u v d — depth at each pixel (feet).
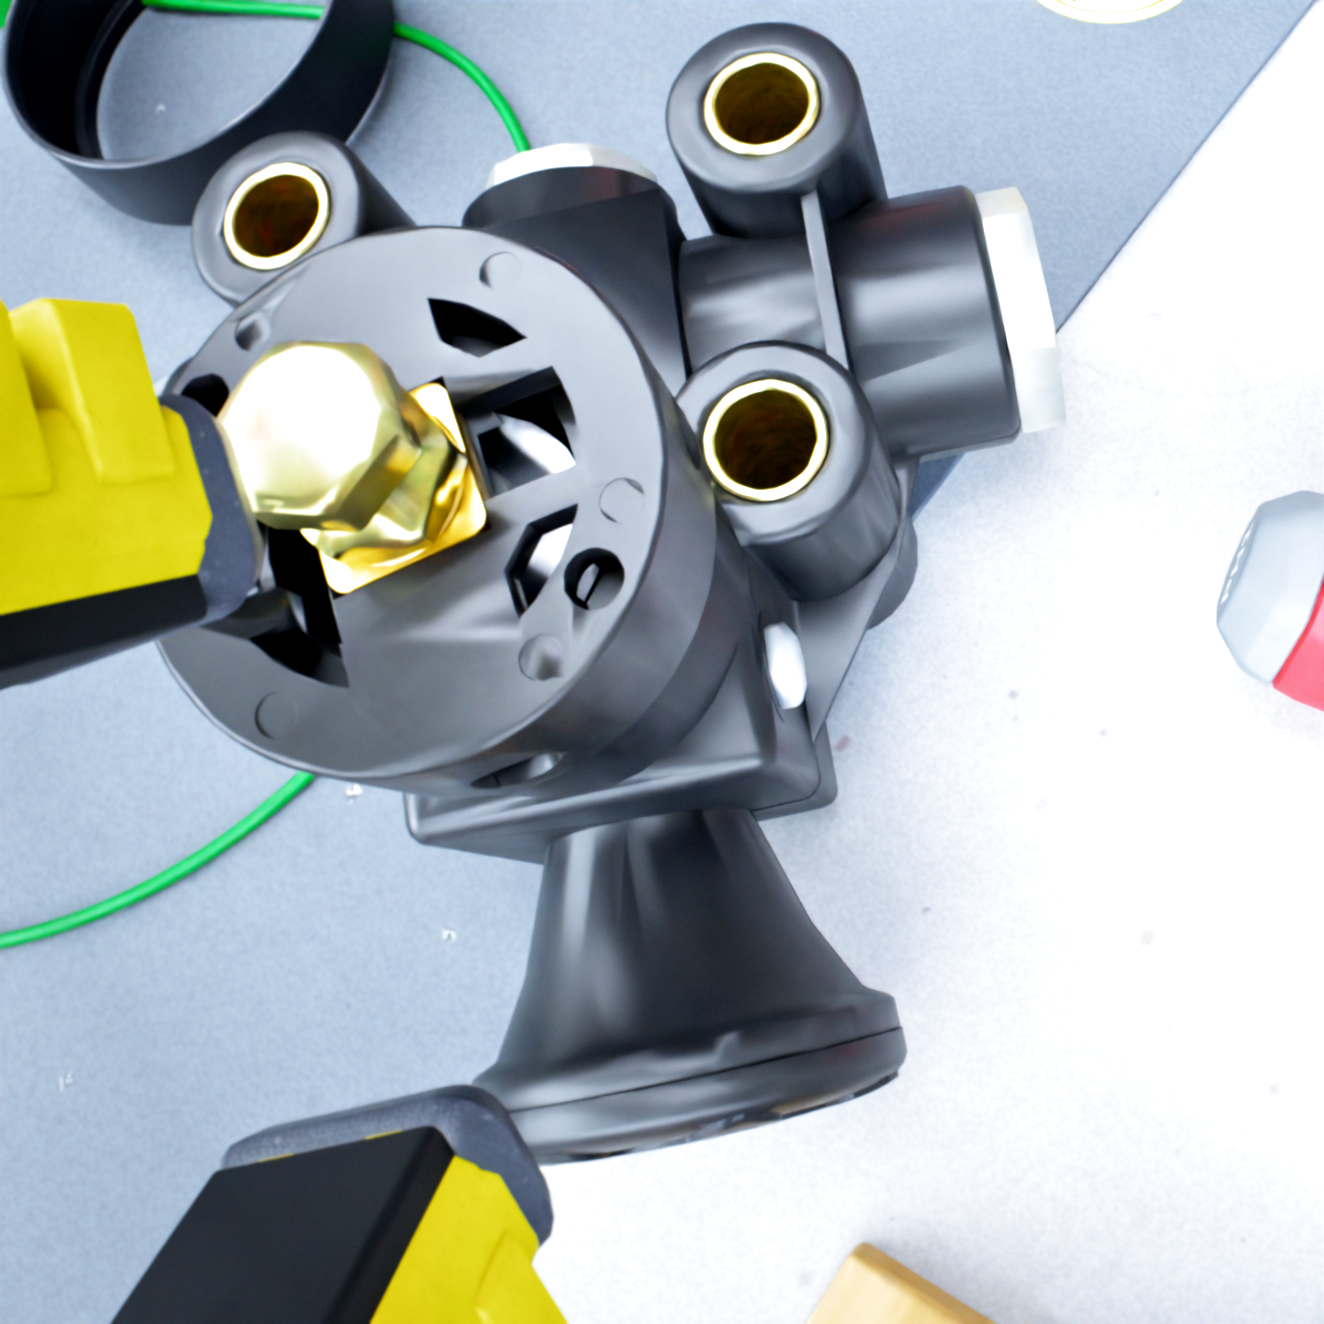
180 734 0.639
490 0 0.750
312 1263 0.250
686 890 0.507
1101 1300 0.600
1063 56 0.752
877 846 0.648
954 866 0.647
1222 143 0.749
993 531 0.689
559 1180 0.602
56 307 0.231
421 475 0.344
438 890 0.627
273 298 0.375
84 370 0.234
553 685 0.351
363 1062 0.605
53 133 0.676
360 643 0.351
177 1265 0.258
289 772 0.637
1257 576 0.592
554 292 0.378
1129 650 0.676
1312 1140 0.621
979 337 0.571
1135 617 0.681
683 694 0.455
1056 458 0.700
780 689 0.504
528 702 0.349
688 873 0.511
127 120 0.724
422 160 0.722
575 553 0.360
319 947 0.617
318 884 0.624
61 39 0.696
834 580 0.569
